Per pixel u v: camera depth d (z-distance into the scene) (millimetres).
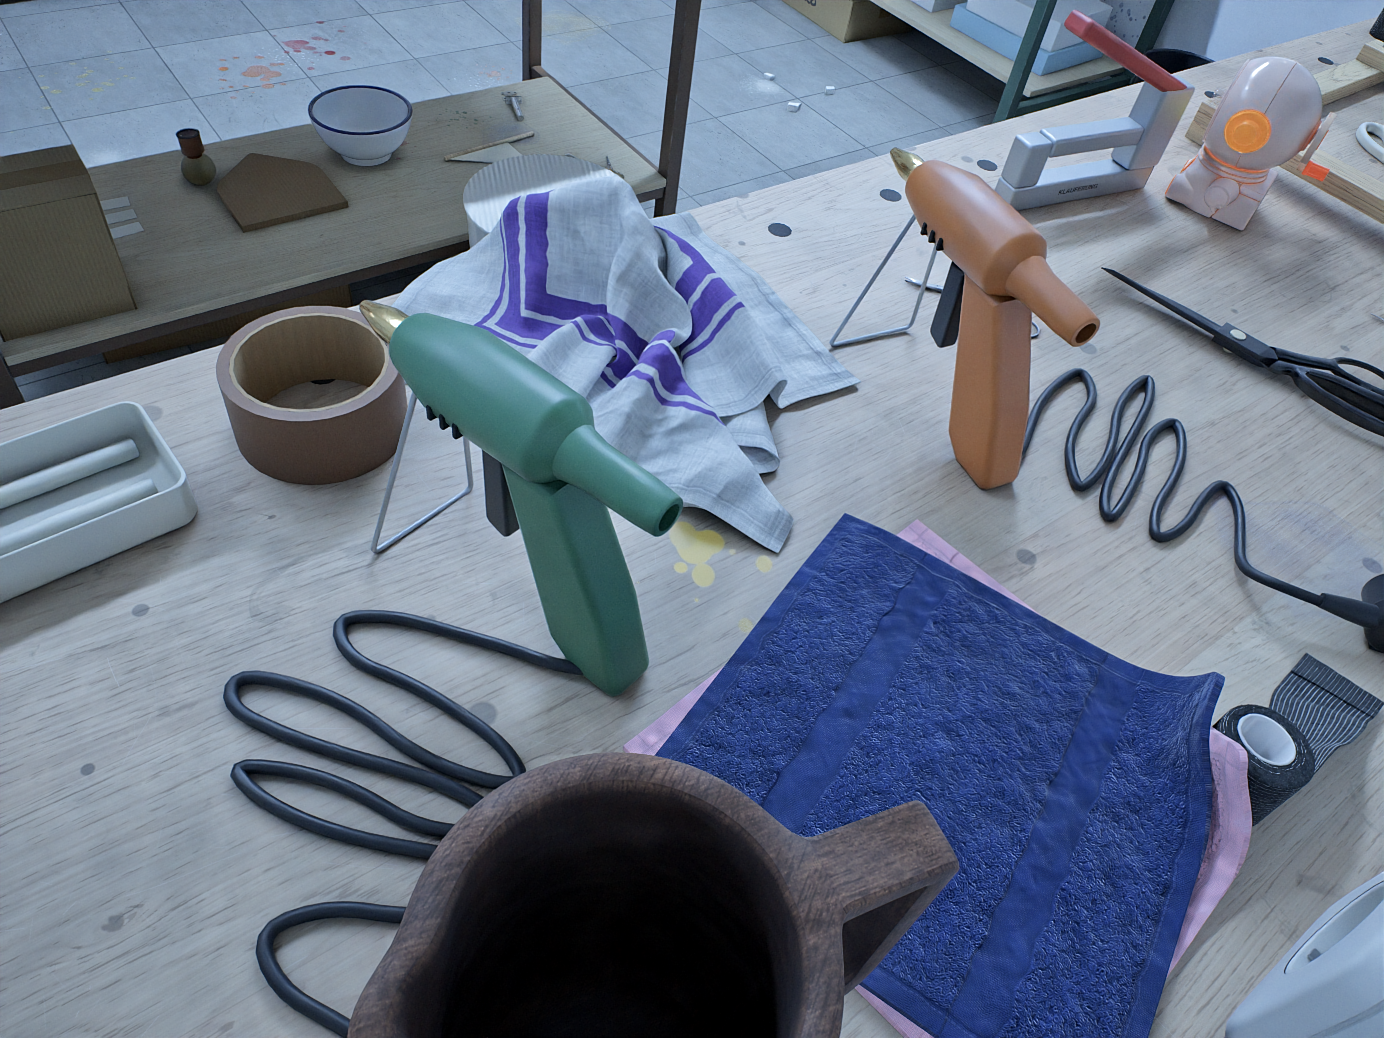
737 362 624
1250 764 449
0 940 376
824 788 453
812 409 637
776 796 448
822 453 611
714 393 617
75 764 425
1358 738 520
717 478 561
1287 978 294
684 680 492
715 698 477
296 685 456
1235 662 544
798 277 731
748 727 469
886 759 467
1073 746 485
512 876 286
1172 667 536
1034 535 588
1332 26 2468
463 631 487
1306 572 597
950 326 605
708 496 554
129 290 1621
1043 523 596
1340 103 1083
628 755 271
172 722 443
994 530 587
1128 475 634
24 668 451
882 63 3122
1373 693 542
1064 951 418
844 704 484
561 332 619
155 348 1863
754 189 2525
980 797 460
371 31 2831
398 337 430
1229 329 734
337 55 2713
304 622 486
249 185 1898
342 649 473
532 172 1828
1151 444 657
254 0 2869
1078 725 493
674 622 514
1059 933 423
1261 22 2595
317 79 2614
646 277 631
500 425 401
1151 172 881
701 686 485
